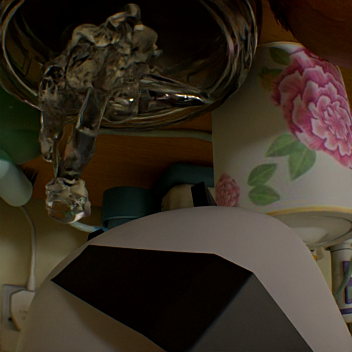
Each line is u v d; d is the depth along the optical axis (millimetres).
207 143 356
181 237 72
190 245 69
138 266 52
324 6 122
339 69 243
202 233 72
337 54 139
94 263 67
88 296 55
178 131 328
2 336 401
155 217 81
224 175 221
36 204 510
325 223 205
